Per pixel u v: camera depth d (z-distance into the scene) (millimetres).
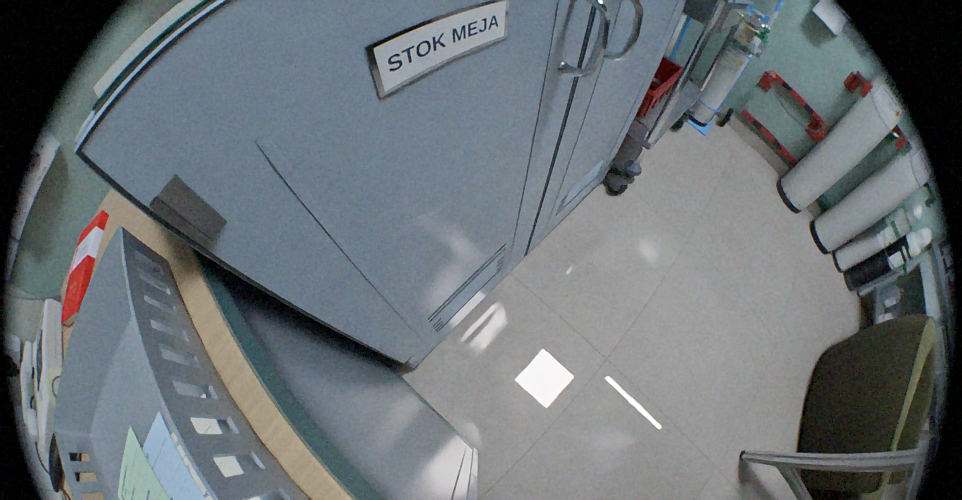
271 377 167
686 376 882
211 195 124
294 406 166
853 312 937
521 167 429
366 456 234
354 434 254
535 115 338
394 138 213
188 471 127
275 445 142
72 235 175
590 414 860
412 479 269
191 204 114
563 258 985
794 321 927
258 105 110
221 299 174
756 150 1196
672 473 801
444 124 242
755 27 506
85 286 165
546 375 891
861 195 599
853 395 519
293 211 188
